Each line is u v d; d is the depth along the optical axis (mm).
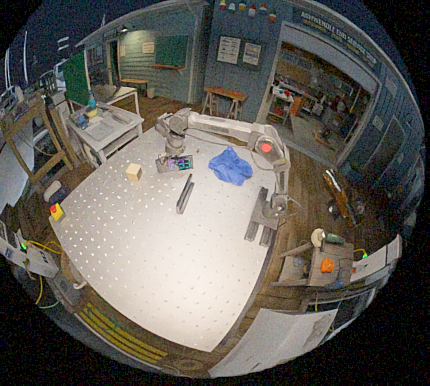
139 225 520
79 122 970
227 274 408
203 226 560
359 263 374
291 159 2321
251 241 505
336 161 2504
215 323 238
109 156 1311
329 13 571
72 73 1289
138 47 3035
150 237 491
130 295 286
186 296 329
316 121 4398
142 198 619
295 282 588
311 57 4459
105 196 585
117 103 3333
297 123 3696
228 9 1656
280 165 380
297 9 1020
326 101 5083
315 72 4837
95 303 463
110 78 4437
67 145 1365
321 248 567
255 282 377
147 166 769
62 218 413
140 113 2936
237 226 570
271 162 368
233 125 378
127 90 2038
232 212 622
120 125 1022
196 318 256
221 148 958
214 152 919
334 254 550
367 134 1526
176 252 462
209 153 907
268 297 757
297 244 1183
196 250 478
